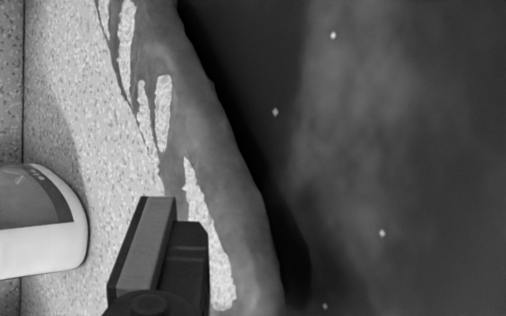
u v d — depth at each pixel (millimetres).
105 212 365
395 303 193
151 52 265
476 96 168
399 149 189
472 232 170
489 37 164
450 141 175
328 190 214
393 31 189
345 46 205
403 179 188
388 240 194
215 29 264
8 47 460
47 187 393
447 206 176
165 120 255
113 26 289
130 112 335
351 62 203
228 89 258
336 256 212
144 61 267
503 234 163
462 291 174
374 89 196
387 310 195
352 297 207
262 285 213
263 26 238
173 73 257
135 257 101
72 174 403
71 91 398
